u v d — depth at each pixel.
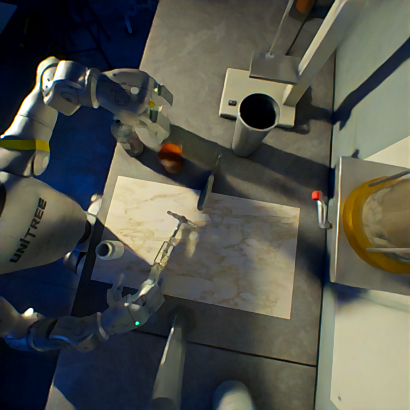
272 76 0.549
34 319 0.500
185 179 0.633
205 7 0.767
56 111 0.470
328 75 0.707
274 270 0.580
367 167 0.311
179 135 0.662
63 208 0.521
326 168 0.640
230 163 0.643
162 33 0.743
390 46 0.481
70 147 1.626
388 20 0.500
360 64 0.583
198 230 0.602
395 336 0.336
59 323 0.444
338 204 0.301
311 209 0.614
